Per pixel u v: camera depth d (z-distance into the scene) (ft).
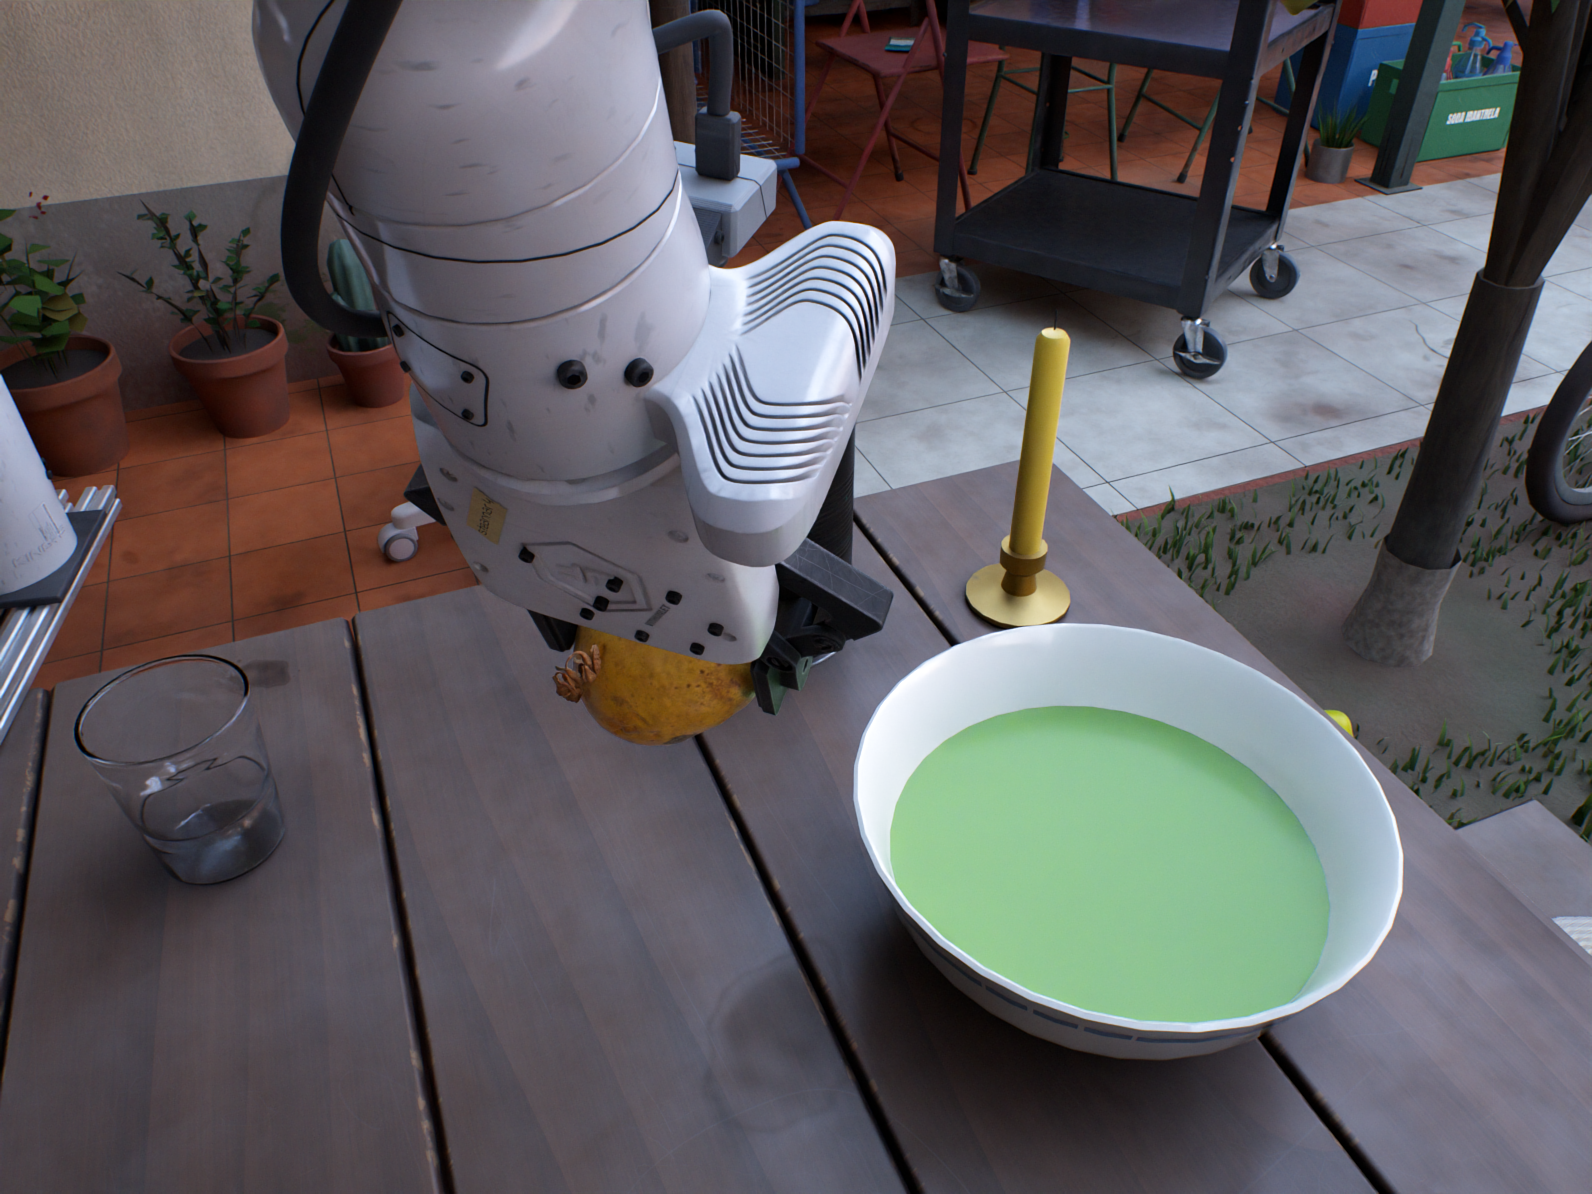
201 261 7.552
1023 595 2.556
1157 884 1.793
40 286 7.168
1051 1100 1.699
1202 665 2.004
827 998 1.840
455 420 0.873
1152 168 12.319
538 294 0.745
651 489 0.952
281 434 8.091
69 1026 1.798
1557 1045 1.764
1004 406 8.362
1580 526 7.163
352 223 0.722
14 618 2.466
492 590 1.246
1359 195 11.669
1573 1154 1.635
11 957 1.910
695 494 0.826
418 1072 1.743
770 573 1.118
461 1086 1.719
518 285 0.735
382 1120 1.680
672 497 0.956
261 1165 1.630
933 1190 1.600
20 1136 1.663
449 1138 1.659
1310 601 6.598
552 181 0.680
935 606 2.595
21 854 2.070
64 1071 1.740
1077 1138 1.655
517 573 1.177
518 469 0.904
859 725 2.304
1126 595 2.623
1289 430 8.085
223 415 7.904
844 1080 1.725
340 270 7.814
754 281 0.904
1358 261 10.376
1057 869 1.816
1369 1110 1.686
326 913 1.960
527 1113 1.687
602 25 0.647
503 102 0.632
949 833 1.873
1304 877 1.802
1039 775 1.970
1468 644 6.304
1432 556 5.839
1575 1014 1.805
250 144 7.677
